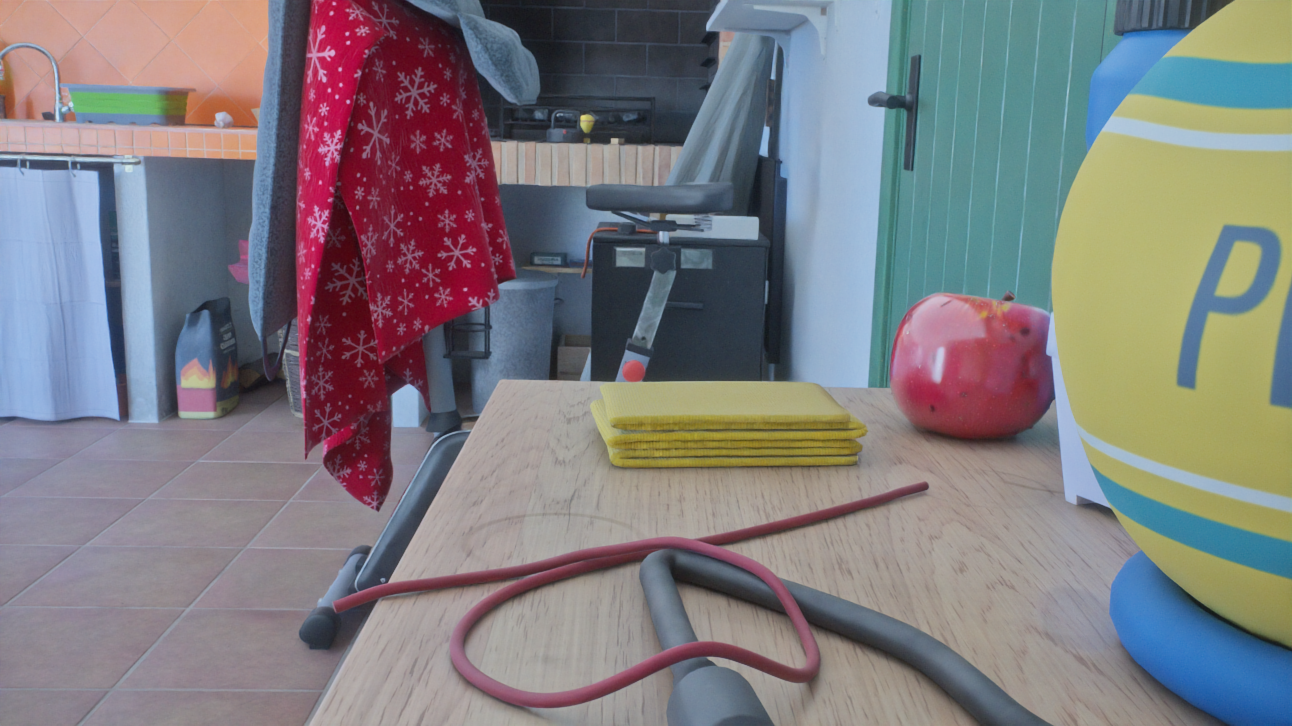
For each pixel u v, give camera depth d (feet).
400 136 7.026
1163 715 1.004
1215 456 0.878
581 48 14.485
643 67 14.542
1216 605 0.999
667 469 1.675
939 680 1.023
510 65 6.712
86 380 12.861
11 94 14.617
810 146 8.562
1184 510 0.927
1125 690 1.047
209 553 9.182
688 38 14.495
